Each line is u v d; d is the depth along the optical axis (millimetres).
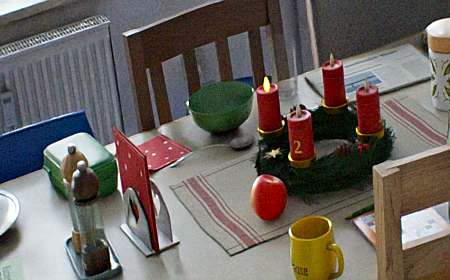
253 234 2461
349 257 2334
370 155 2533
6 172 2919
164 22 2973
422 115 2783
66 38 4257
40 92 4268
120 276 2413
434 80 2787
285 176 2545
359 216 2440
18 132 2917
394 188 2094
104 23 4300
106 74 4357
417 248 2168
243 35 4671
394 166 2096
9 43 4319
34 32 4345
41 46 4229
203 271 2378
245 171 2696
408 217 2406
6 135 2908
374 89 2558
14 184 2834
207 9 3022
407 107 2830
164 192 2680
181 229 2530
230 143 2805
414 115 2790
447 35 2736
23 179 2848
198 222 2538
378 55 3092
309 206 2519
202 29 3029
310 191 2517
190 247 2463
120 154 2522
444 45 2736
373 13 3254
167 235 2498
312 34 3244
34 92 4267
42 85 4273
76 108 4338
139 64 2950
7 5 4324
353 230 2415
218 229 2500
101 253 2414
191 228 2527
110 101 4387
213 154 2796
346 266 2309
